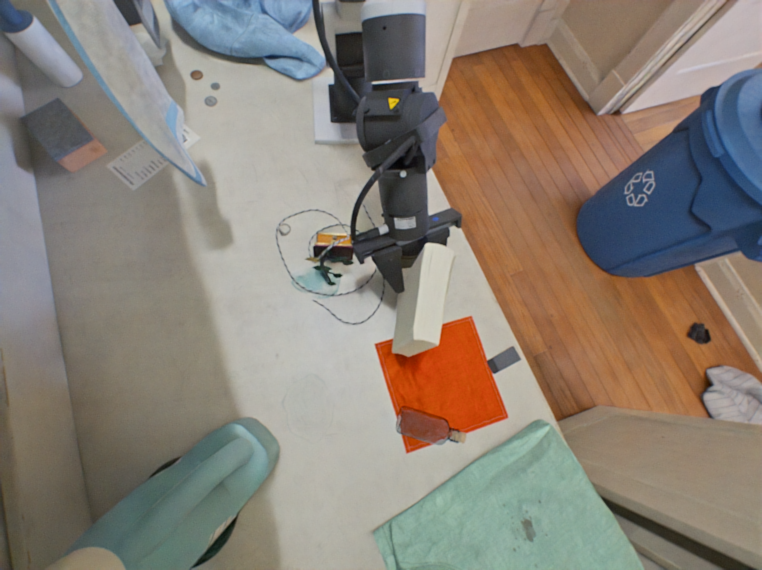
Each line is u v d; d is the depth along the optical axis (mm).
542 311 1509
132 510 256
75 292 485
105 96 581
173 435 446
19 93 559
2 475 342
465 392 495
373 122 308
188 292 500
